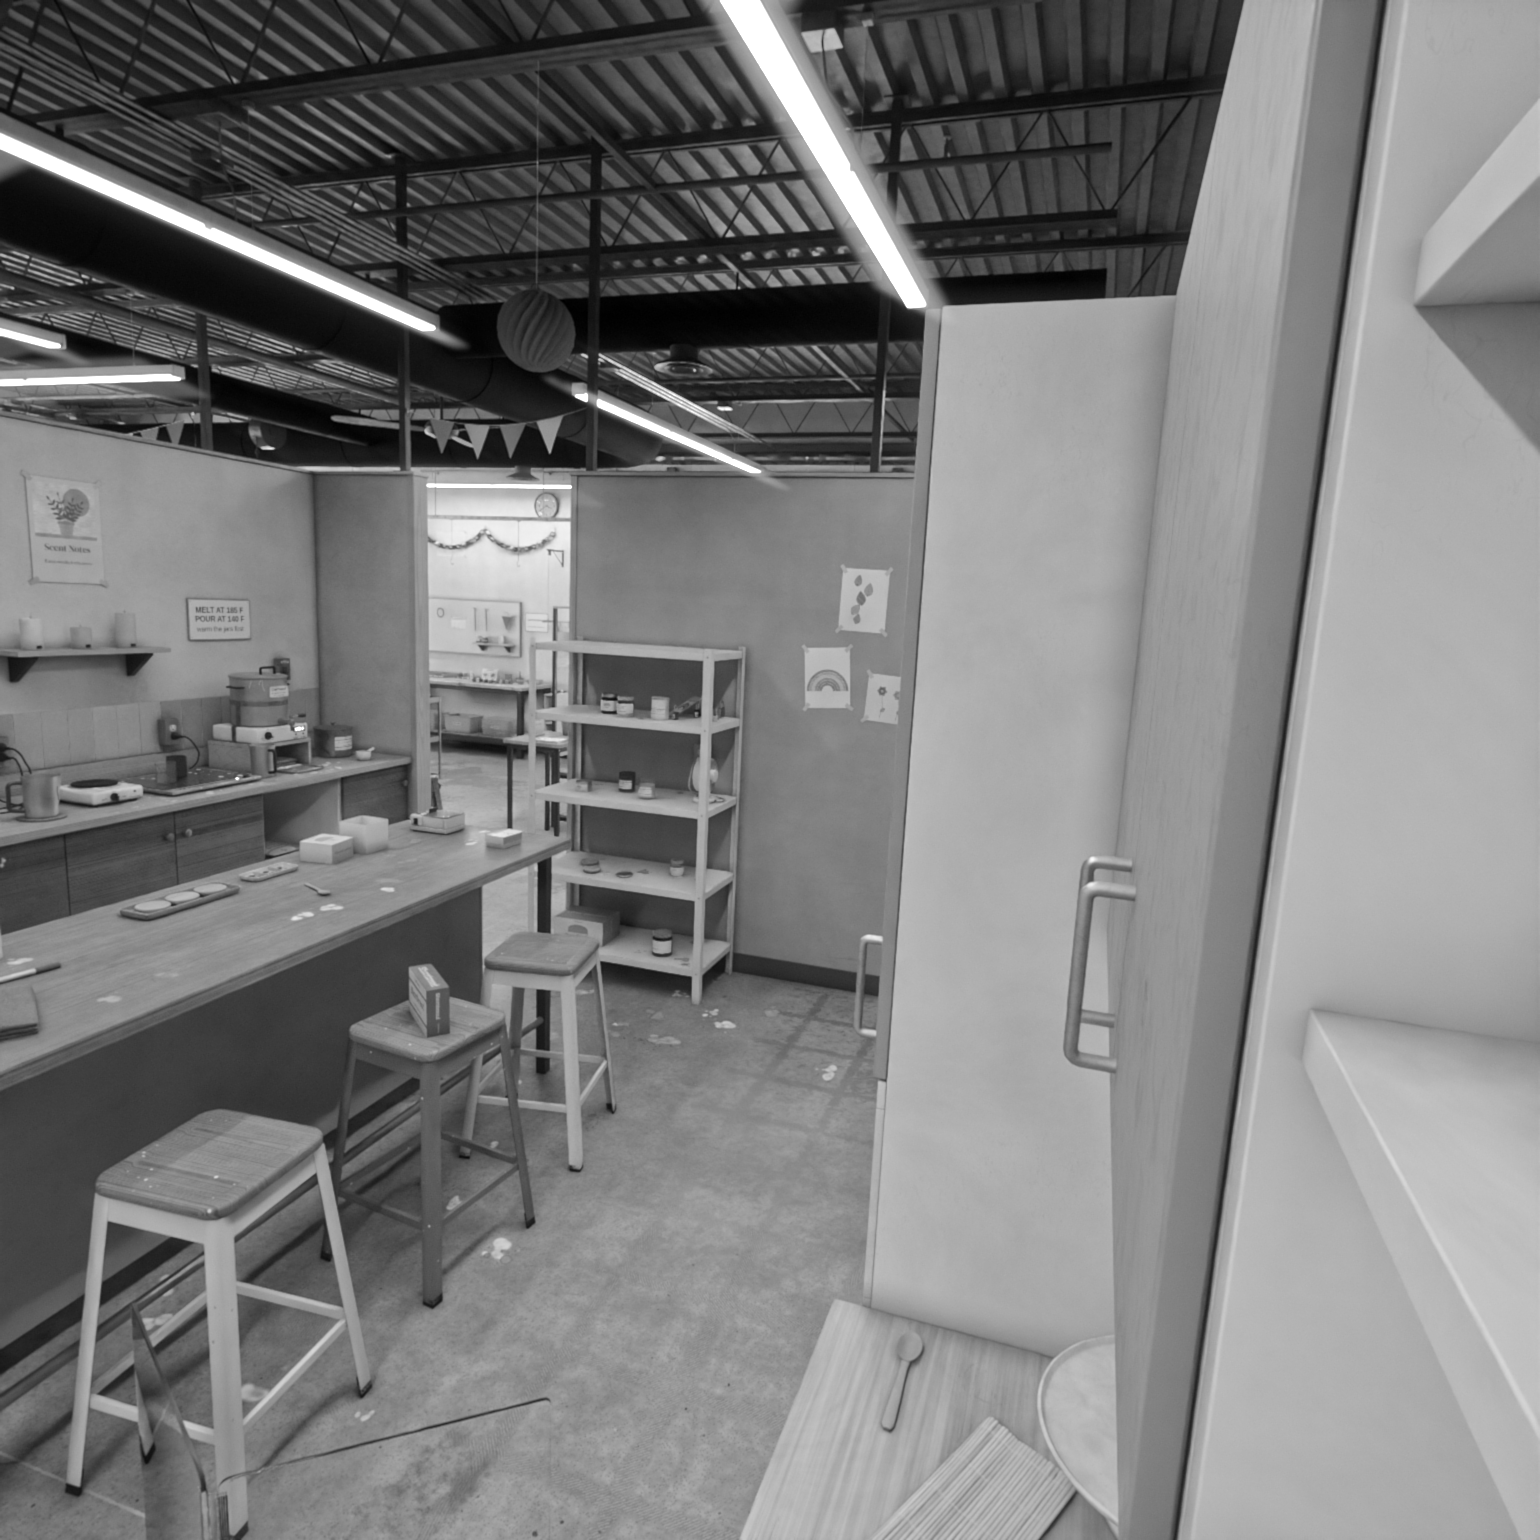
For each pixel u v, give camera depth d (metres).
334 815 4.915
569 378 6.825
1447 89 0.256
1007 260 5.896
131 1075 2.408
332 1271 2.608
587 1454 2.089
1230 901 0.321
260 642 5.048
